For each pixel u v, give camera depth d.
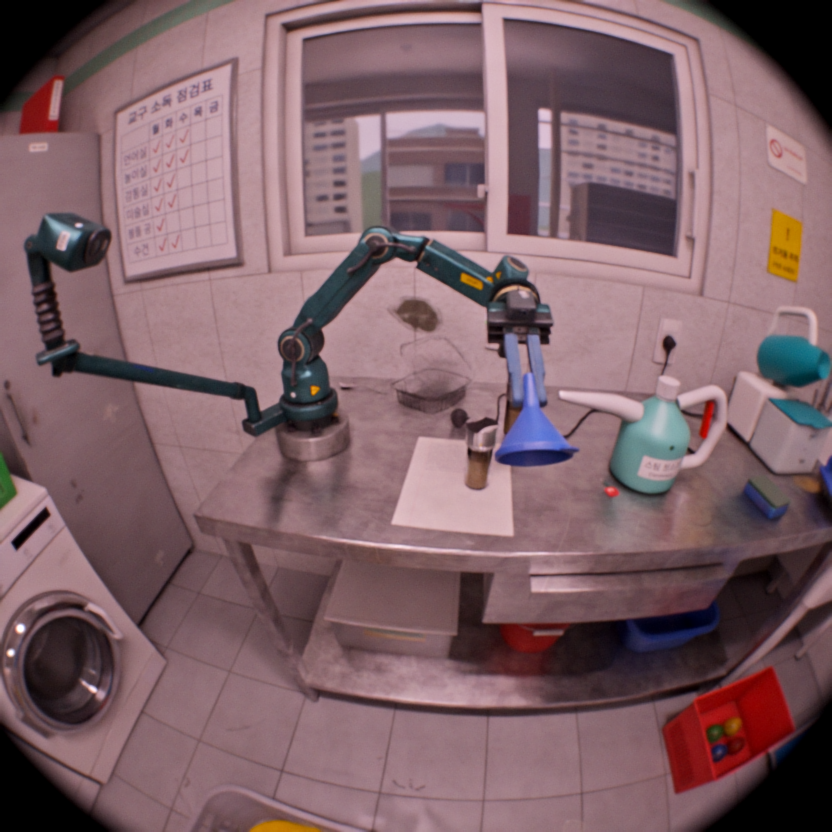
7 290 0.591
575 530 0.523
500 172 0.788
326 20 0.642
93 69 0.615
